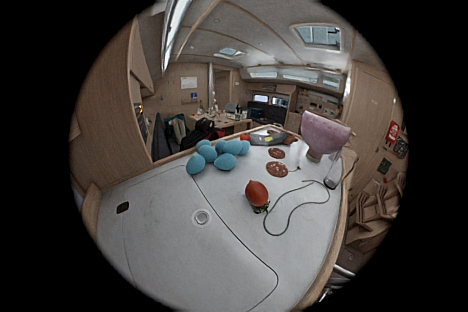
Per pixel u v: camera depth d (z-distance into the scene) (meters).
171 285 0.052
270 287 0.071
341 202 0.200
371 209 0.400
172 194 0.244
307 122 0.335
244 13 0.338
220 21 0.449
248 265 0.117
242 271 0.106
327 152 0.312
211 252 0.136
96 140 0.114
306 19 0.234
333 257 0.077
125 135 0.199
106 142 0.148
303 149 0.509
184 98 1.996
